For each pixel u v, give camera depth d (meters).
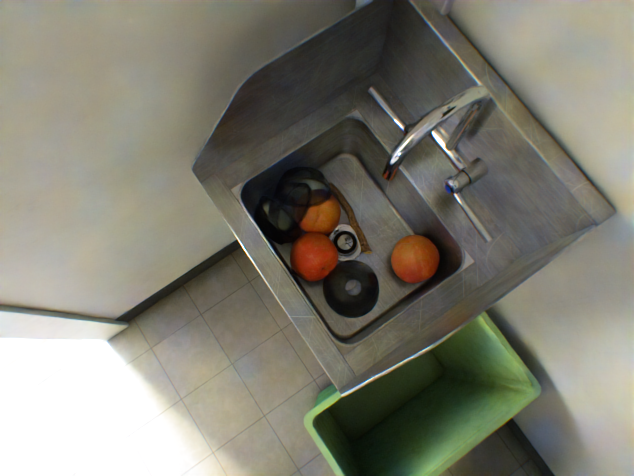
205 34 0.617
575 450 1.078
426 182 0.731
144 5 0.520
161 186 0.896
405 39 0.644
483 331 1.009
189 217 1.108
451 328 0.511
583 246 0.617
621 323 0.643
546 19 0.461
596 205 0.525
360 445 1.367
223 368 1.497
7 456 1.435
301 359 1.505
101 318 1.340
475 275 0.699
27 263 0.837
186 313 1.536
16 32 0.458
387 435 1.291
